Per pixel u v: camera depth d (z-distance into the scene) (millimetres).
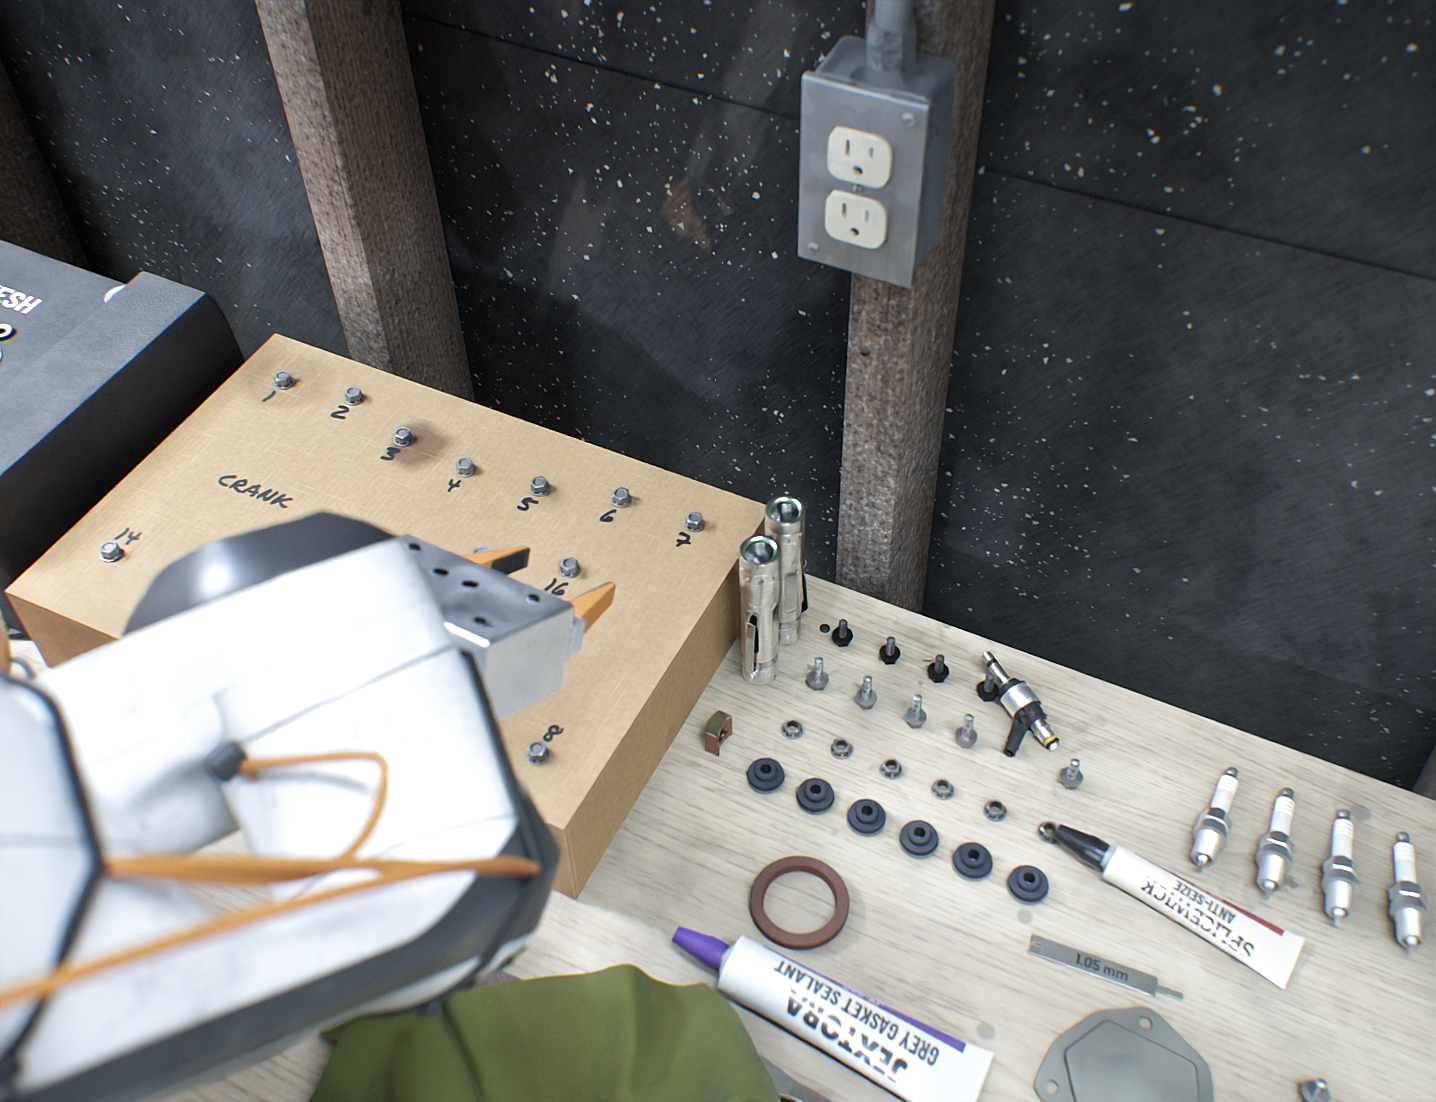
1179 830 970
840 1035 866
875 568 1105
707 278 1118
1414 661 1063
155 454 1094
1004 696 1018
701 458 1255
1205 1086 864
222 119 1243
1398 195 849
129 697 562
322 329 1375
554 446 1091
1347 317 908
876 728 1023
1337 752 1155
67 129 1341
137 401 1100
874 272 860
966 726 999
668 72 1013
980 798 987
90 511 1060
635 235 1121
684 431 1242
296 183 1256
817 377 1133
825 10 929
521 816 569
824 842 969
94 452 1078
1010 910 936
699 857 964
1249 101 850
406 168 1142
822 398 1146
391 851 546
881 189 820
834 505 1219
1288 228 889
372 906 513
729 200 1059
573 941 930
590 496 1059
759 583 970
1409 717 1100
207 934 348
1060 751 1009
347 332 1203
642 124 1049
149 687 560
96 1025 395
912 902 941
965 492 1142
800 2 933
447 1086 830
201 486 1073
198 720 556
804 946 918
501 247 1194
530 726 936
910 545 1139
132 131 1304
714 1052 844
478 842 560
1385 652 1069
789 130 997
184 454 1094
